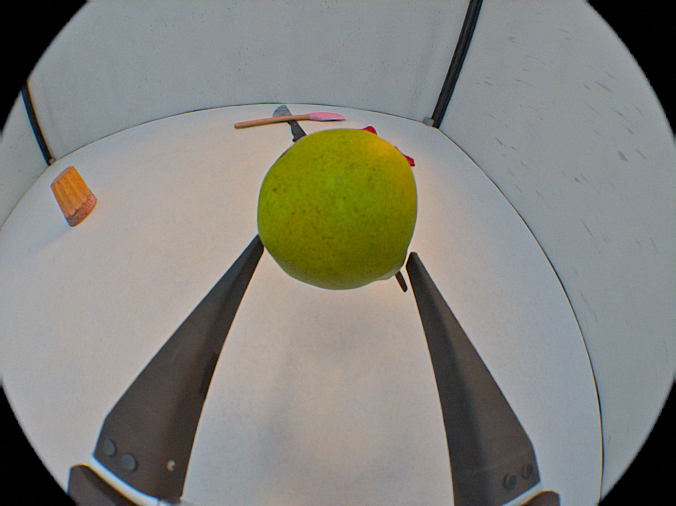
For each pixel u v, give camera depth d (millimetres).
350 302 205
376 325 195
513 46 240
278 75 499
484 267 263
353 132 66
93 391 90
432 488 101
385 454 124
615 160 123
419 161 424
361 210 60
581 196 219
